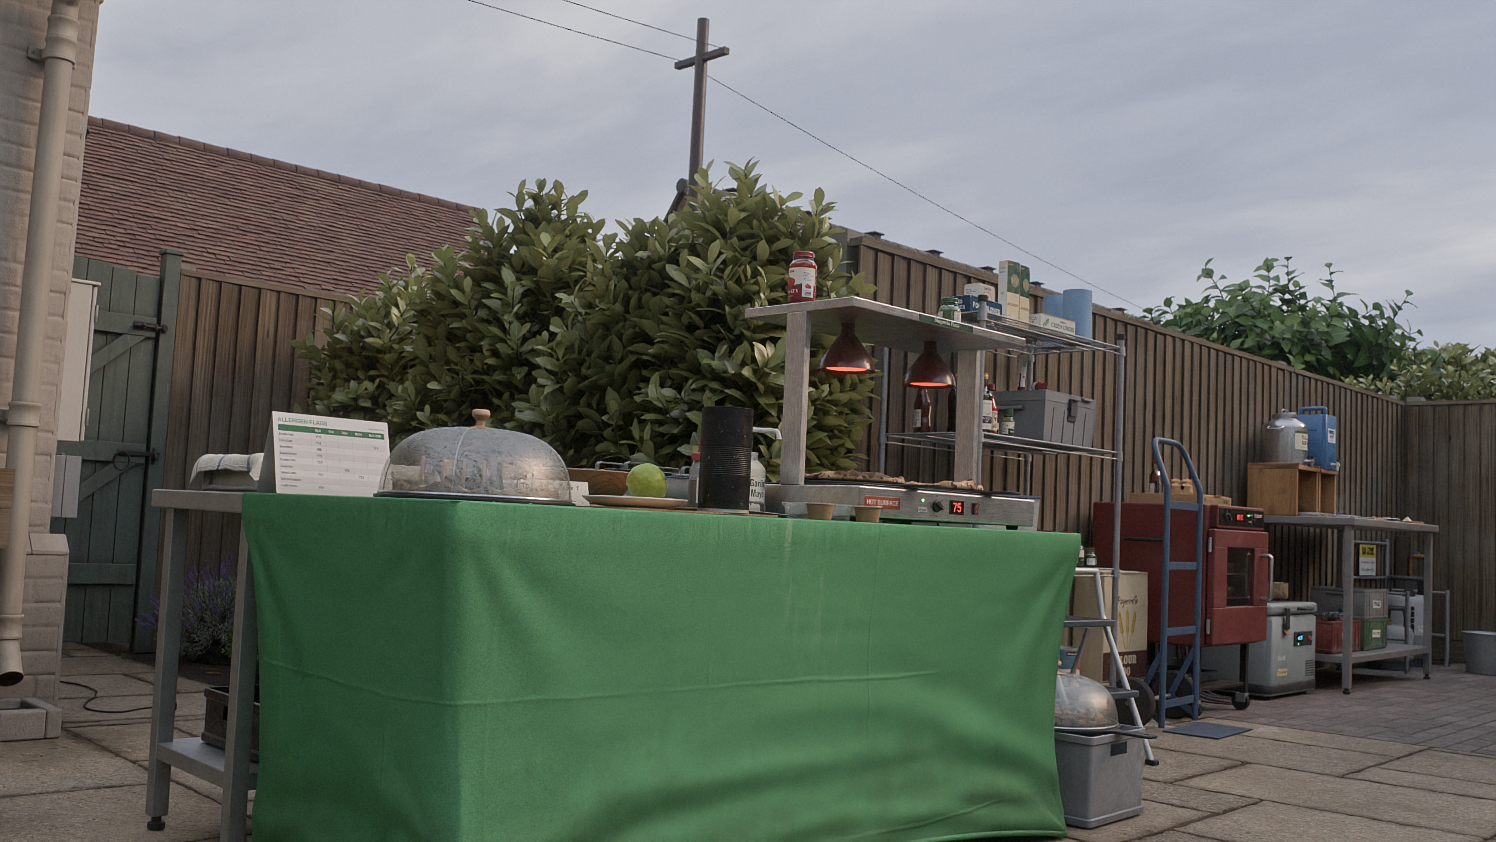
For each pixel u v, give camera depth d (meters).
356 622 2.120
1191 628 5.193
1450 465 8.750
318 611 2.206
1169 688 5.318
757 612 2.382
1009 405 4.901
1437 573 8.743
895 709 2.664
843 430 4.429
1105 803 3.265
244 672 2.502
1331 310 11.122
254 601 2.521
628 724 2.165
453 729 1.957
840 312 2.954
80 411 4.473
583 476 2.781
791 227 4.313
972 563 2.865
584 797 2.087
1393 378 11.285
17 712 3.632
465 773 1.956
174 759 2.680
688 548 2.257
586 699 2.104
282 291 6.383
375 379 5.828
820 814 2.474
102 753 3.541
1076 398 4.970
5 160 3.933
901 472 4.883
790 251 4.273
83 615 5.695
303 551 2.255
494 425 4.876
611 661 2.143
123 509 5.827
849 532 2.564
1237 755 4.447
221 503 2.554
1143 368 6.261
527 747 2.028
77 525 5.682
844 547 2.553
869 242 4.758
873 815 2.582
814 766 2.477
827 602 2.521
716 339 4.231
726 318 4.132
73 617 5.659
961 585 2.838
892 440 4.839
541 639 2.042
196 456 6.058
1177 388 6.503
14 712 3.626
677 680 2.243
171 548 2.788
